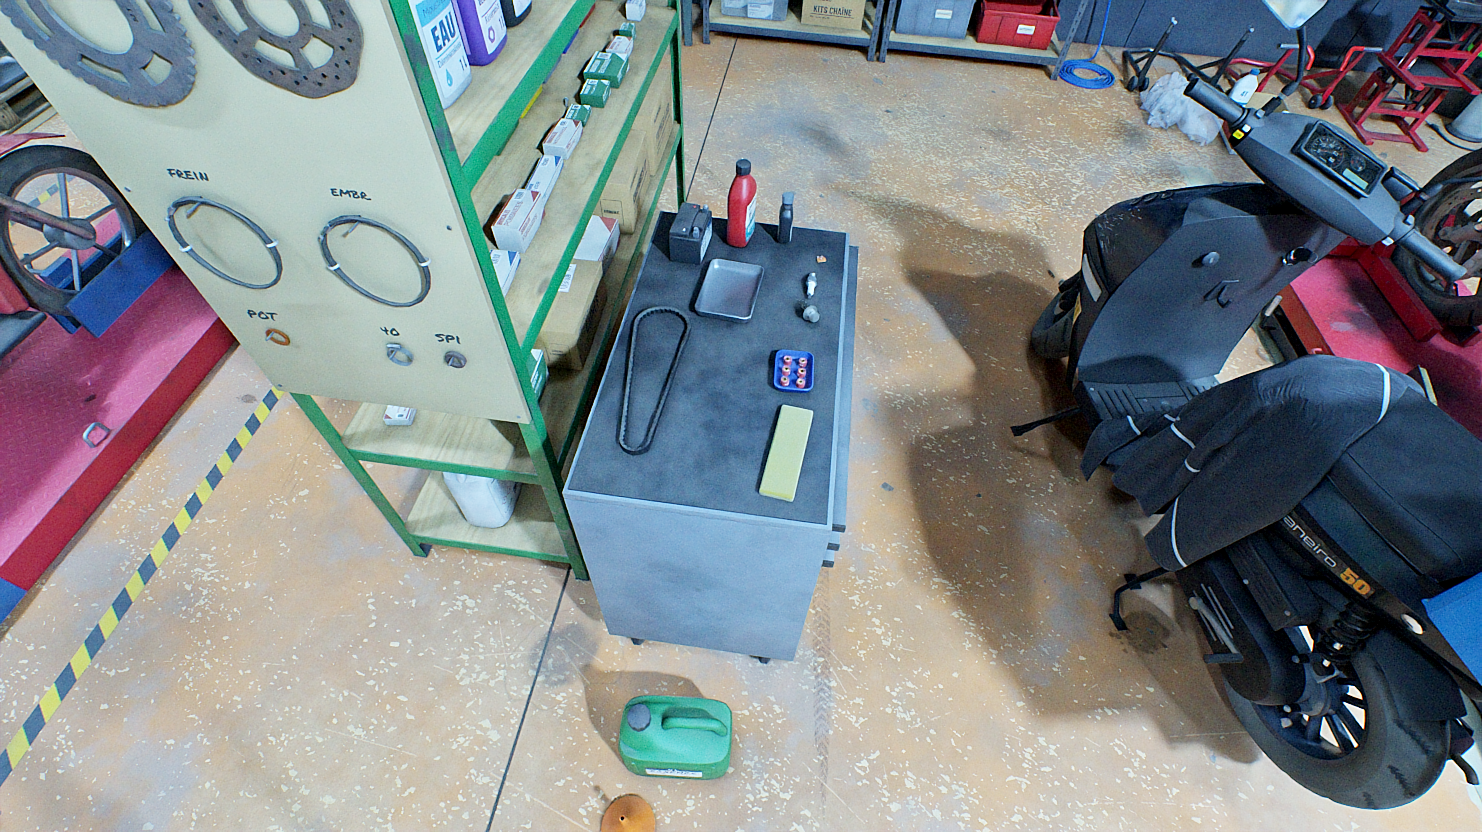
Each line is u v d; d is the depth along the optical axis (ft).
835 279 4.942
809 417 4.095
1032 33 12.225
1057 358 7.720
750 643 5.246
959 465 7.161
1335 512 4.150
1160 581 6.439
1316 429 4.313
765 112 11.407
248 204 3.122
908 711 5.625
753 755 5.373
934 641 5.995
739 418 4.126
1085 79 12.524
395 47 2.447
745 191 4.764
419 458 4.903
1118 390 6.476
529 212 4.462
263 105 2.705
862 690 5.713
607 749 5.356
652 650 5.844
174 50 2.536
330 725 5.379
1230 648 4.871
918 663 5.871
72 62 2.630
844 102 11.721
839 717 5.574
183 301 7.649
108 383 6.900
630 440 3.993
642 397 4.195
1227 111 4.628
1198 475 5.111
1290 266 5.617
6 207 6.235
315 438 7.033
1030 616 6.173
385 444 4.957
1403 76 10.942
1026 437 7.426
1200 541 5.071
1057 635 6.075
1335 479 4.174
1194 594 5.367
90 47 2.572
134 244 7.523
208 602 5.939
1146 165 10.891
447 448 4.958
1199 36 13.182
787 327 4.620
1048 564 6.500
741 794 5.203
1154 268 5.510
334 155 2.847
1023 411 7.650
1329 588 4.647
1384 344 7.616
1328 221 4.637
